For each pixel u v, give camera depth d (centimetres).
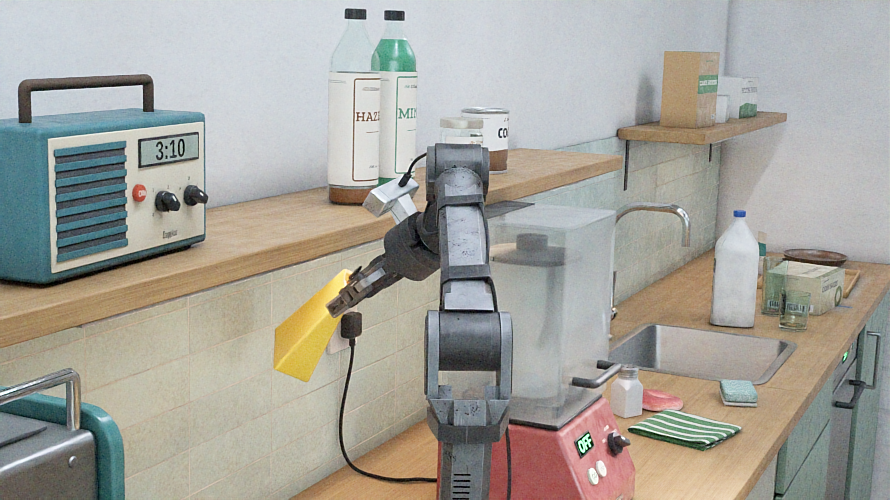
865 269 402.9
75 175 118.9
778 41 418.3
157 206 131.4
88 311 115.8
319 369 200.0
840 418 339.5
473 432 121.0
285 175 186.6
